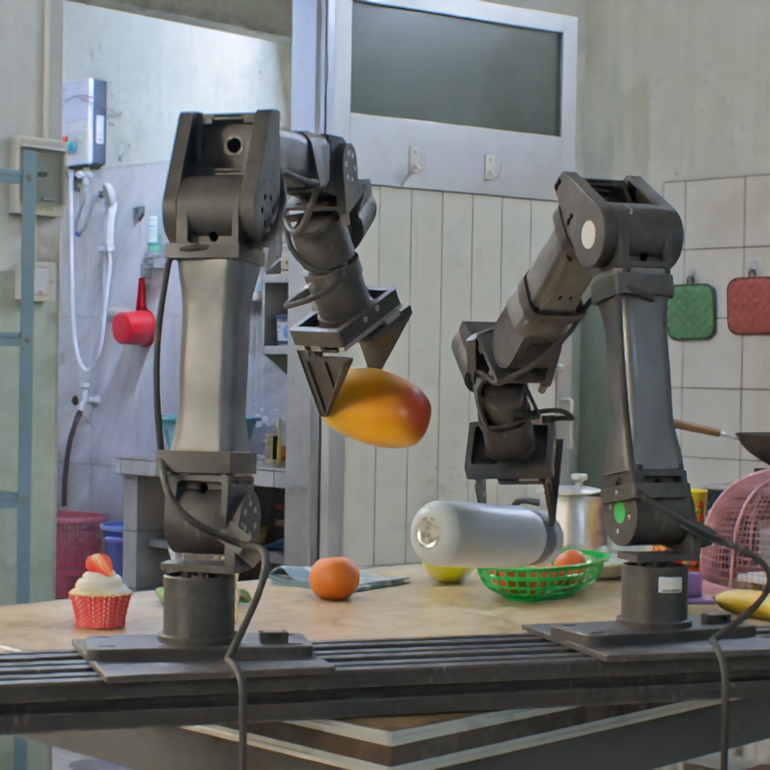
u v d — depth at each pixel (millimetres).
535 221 4795
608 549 2492
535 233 4796
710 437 4912
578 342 5243
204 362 1454
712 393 4908
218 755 1583
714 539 1583
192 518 1406
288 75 6184
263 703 1394
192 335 1459
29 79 3804
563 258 1722
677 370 4992
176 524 1447
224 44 6431
